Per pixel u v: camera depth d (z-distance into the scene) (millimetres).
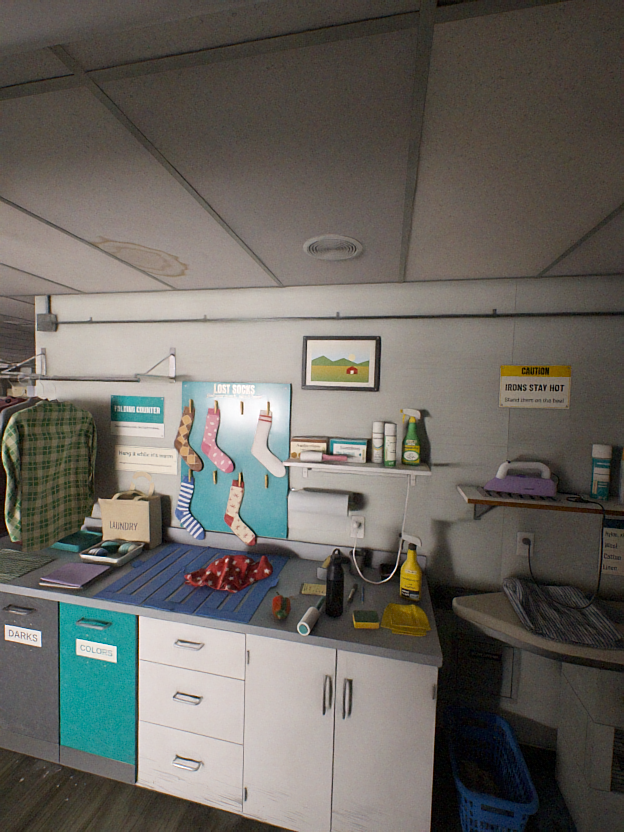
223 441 1954
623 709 1316
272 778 1360
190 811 1488
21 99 703
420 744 1239
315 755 1320
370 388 1777
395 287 1749
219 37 570
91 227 1242
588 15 521
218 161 872
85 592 1515
